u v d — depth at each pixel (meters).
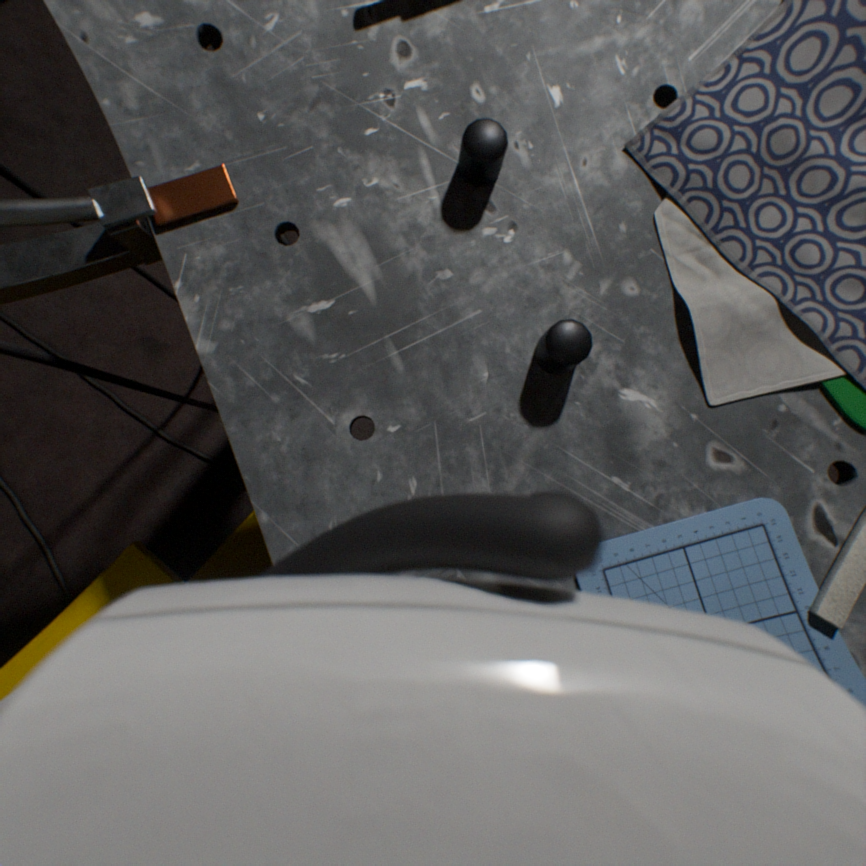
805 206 0.331
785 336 0.323
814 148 0.334
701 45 0.347
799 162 0.333
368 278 0.320
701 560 0.306
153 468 1.132
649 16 0.347
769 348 0.323
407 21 0.341
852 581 0.303
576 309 0.324
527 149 0.335
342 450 0.307
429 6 0.343
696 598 0.303
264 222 0.322
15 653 1.082
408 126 0.333
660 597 0.303
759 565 0.307
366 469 0.307
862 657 0.306
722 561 0.307
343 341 0.315
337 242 0.322
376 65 0.337
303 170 0.327
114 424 1.140
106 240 0.329
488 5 0.344
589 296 0.325
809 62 0.335
